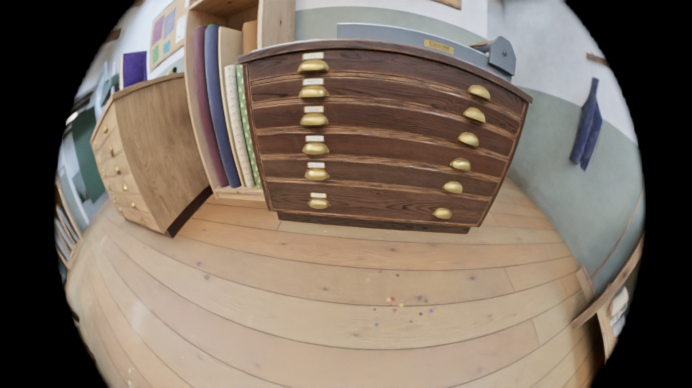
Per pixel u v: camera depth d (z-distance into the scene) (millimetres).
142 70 261
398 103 495
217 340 405
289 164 662
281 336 471
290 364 402
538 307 454
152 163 514
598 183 361
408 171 642
